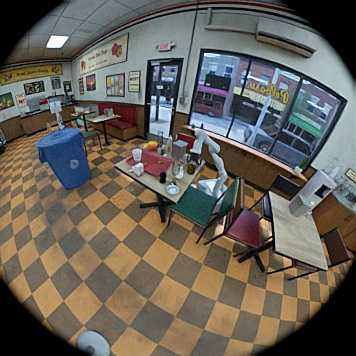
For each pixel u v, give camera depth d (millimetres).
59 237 904
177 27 1258
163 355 279
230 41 1090
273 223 684
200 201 1159
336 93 590
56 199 1274
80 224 1120
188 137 1622
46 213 1057
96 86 3110
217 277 895
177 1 862
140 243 1126
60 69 2940
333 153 948
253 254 1050
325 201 1063
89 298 557
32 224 860
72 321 331
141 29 1491
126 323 472
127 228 1239
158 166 1068
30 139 2622
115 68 2373
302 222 680
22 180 1294
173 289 788
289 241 549
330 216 927
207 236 1290
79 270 728
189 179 986
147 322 512
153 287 783
